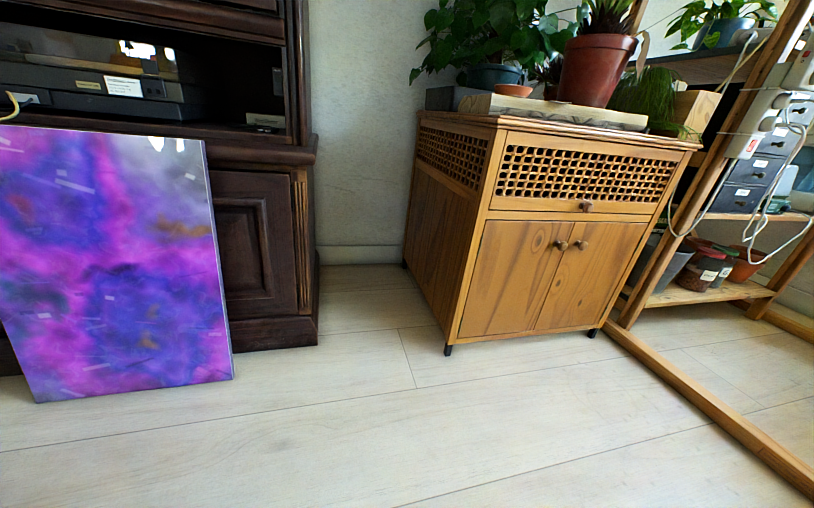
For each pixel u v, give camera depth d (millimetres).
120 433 611
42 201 534
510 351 963
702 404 824
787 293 1473
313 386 763
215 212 675
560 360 951
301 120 696
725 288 1227
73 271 583
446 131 894
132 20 562
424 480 594
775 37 708
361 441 650
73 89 599
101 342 640
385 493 567
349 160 1173
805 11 666
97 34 825
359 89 1070
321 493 555
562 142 671
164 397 692
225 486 549
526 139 645
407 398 761
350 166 1185
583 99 731
